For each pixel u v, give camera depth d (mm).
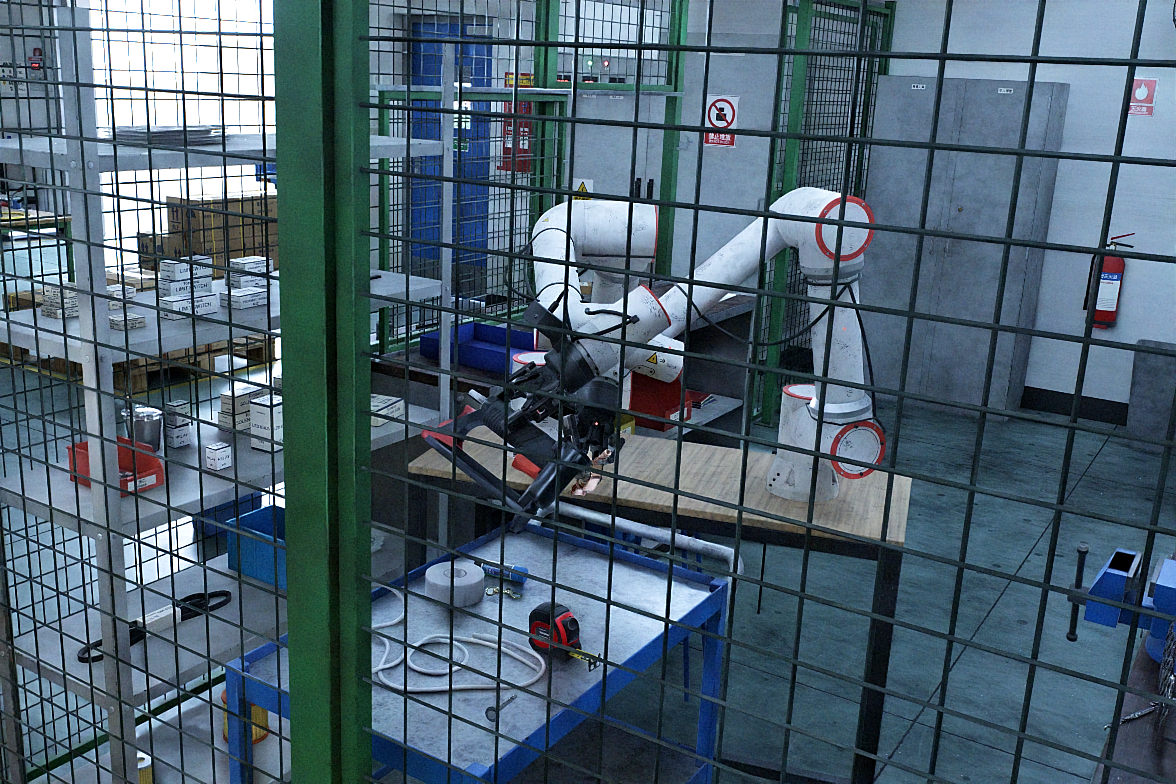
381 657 1684
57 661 2347
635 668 1700
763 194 6737
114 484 2104
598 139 7265
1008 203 5941
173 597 1389
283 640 1697
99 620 2524
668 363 2060
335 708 1240
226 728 2758
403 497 3280
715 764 999
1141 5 713
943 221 6134
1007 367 6109
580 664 1690
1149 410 5801
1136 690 795
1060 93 5903
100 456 2068
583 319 1837
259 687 1576
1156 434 5812
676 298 2158
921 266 6250
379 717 1529
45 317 2259
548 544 2115
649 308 1744
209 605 2617
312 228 1104
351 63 1053
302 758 1275
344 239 1101
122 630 2178
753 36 6577
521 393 1788
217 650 2421
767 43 6541
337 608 1213
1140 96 5921
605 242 2168
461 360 3237
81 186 1941
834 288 858
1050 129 5853
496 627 1791
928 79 6034
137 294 2514
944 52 782
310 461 1171
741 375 4567
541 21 3682
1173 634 1711
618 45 911
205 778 2613
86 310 2003
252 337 6754
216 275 8335
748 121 6697
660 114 6995
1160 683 1733
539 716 1549
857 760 928
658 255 4688
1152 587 1840
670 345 2066
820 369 2142
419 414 2901
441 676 1639
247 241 8525
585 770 1083
